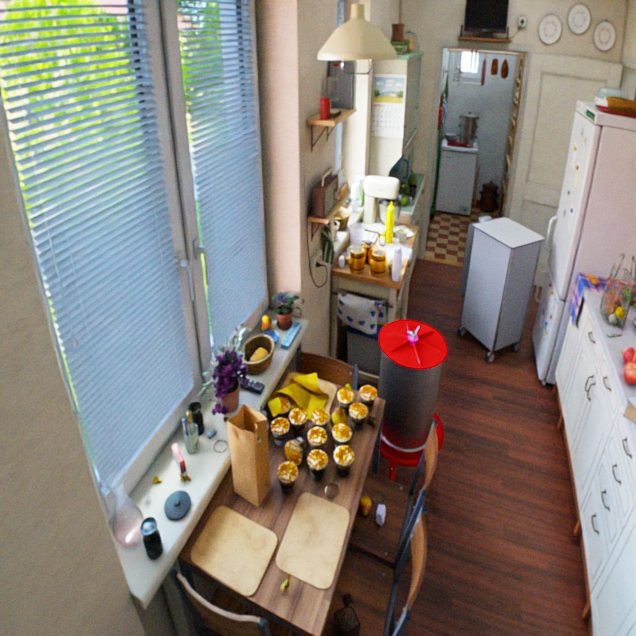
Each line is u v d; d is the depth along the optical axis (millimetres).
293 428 1811
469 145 5885
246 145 1937
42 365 840
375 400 1988
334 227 2935
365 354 3116
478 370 3350
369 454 1732
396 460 2208
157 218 1392
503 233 3227
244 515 1525
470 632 1819
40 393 842
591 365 2270
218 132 1677
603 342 2086
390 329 2295
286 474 1562
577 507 2245
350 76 2254
